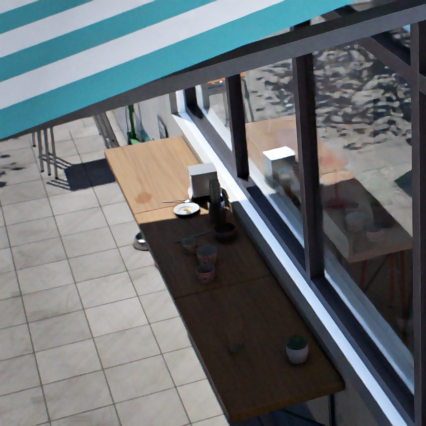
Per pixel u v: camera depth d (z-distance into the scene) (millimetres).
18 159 7533
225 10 1667
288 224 4332
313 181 3866
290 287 4111
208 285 4196
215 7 1692
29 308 5748
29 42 1762
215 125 5276
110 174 7270
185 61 1514
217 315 3999
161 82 1710
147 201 4878
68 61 1638
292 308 4030
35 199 6953
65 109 1464
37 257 6252
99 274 6057
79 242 6405
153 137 6543
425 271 2966
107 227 6571
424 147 2784
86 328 5559
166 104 5847
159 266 4341
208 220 4695
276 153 4278
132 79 1503
